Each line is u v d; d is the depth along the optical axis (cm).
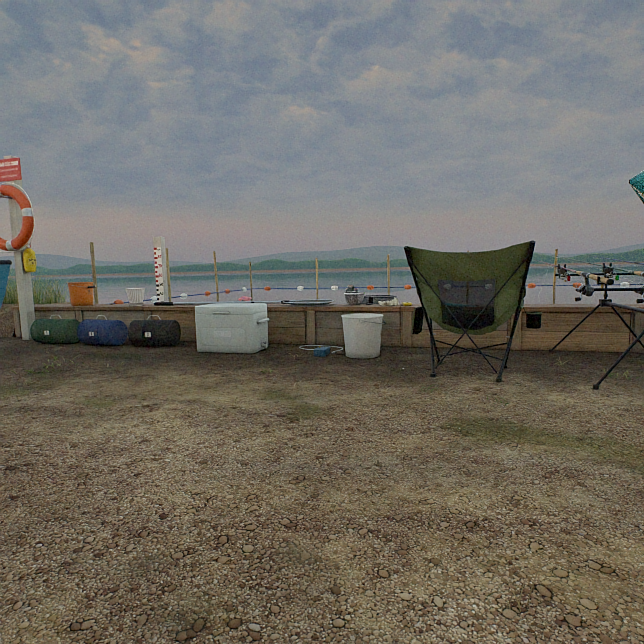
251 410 208.5
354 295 385.3
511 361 303.3
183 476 142.3
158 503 125.9
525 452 154.8
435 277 255.0
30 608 87.1
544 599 86.4
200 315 360.4
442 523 112.9
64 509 123.7
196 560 100.5
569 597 86.8
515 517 114.9
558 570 94.6
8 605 88.0
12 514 121.7
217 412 206.7
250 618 83.3
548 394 223.7
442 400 217.6
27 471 148.5
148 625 82.2
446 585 90.8
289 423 189.6
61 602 88.5
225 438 174.1
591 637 77.4
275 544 105.8
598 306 311.9
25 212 425.0
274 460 152.8
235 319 352.3
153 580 94.3
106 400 230.6
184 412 207.8
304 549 103.6
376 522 114.0
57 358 351.6
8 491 134.9
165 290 512.5
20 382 274.2
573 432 172.3
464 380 255.1
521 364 293.3
